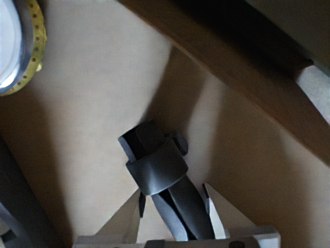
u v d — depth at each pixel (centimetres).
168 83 27.3
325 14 55.8
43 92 29.8
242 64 51.8
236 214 18.7
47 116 30.3
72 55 28.4
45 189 32.1
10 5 25.0
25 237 29.5
